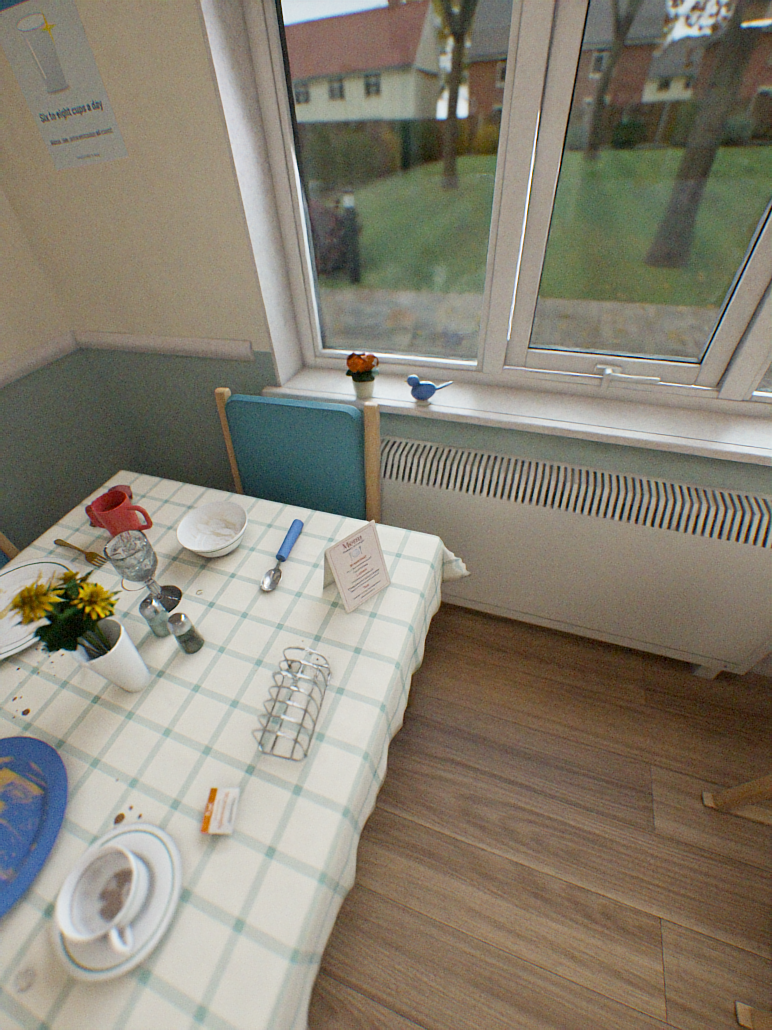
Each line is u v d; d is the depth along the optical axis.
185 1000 0.426
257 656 0.722
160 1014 0.419
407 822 1.140
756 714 1.269
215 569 0.873
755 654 1.161
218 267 1.098
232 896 0.488
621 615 1.245
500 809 1.146
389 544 0.892
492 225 0.961
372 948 0.959
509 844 1.087
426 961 0.936
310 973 0.508
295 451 1.102
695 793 1.134
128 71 0.864
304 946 0.465
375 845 1.106
